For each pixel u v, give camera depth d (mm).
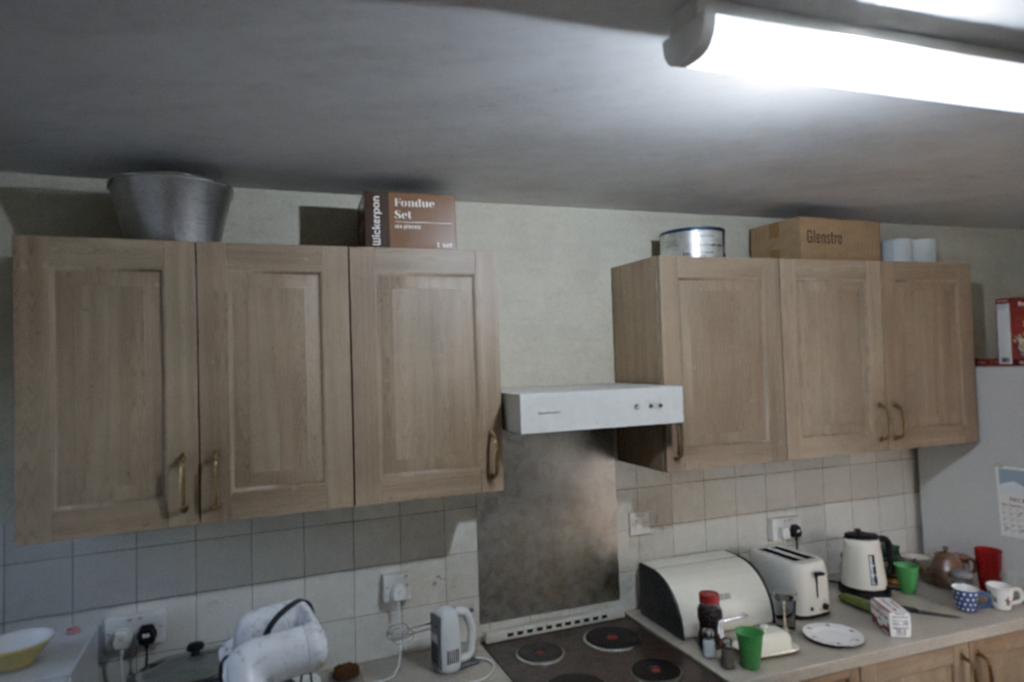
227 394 1774
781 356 2442
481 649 2243
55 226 1929
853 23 1174
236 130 1594
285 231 2148
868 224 2678
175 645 2000
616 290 2531
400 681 2044
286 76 1305
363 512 2205
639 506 2578
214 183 1828
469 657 2141
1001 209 2874
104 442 1674
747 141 1800
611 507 2530
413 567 2258
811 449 2476
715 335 2343
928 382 2700
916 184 2363
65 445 1649
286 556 2116
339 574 2172
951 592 2661
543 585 2420
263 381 1808
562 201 2415
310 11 1070
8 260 1888
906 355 2664
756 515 2774
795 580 2421
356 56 1227
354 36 1153
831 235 2592
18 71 1267
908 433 2650
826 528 2903
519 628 2337
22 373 1619
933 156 2022
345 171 1954
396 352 1939
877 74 1193
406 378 1947
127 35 1137
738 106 1541
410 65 1270
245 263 1801
